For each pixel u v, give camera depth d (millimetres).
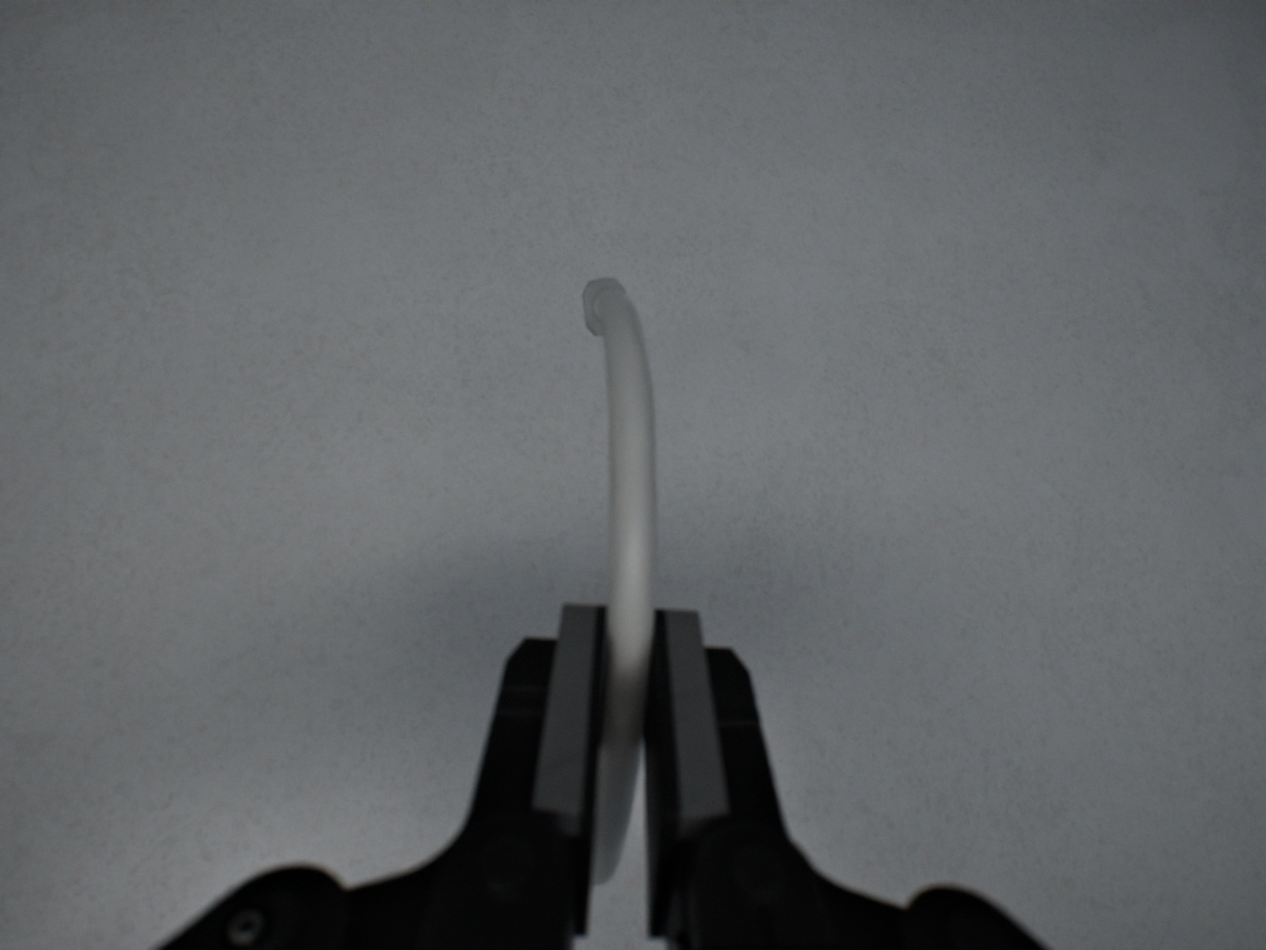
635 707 96
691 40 300
